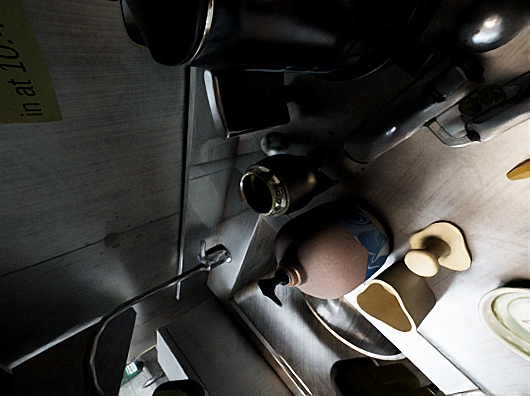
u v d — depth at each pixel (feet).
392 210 1.315
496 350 1.244
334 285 1.191
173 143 1.683
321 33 0.797
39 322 2.150
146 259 2.394
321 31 0.792
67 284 2.022
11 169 1.267
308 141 1.501
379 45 0.969
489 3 0.762
